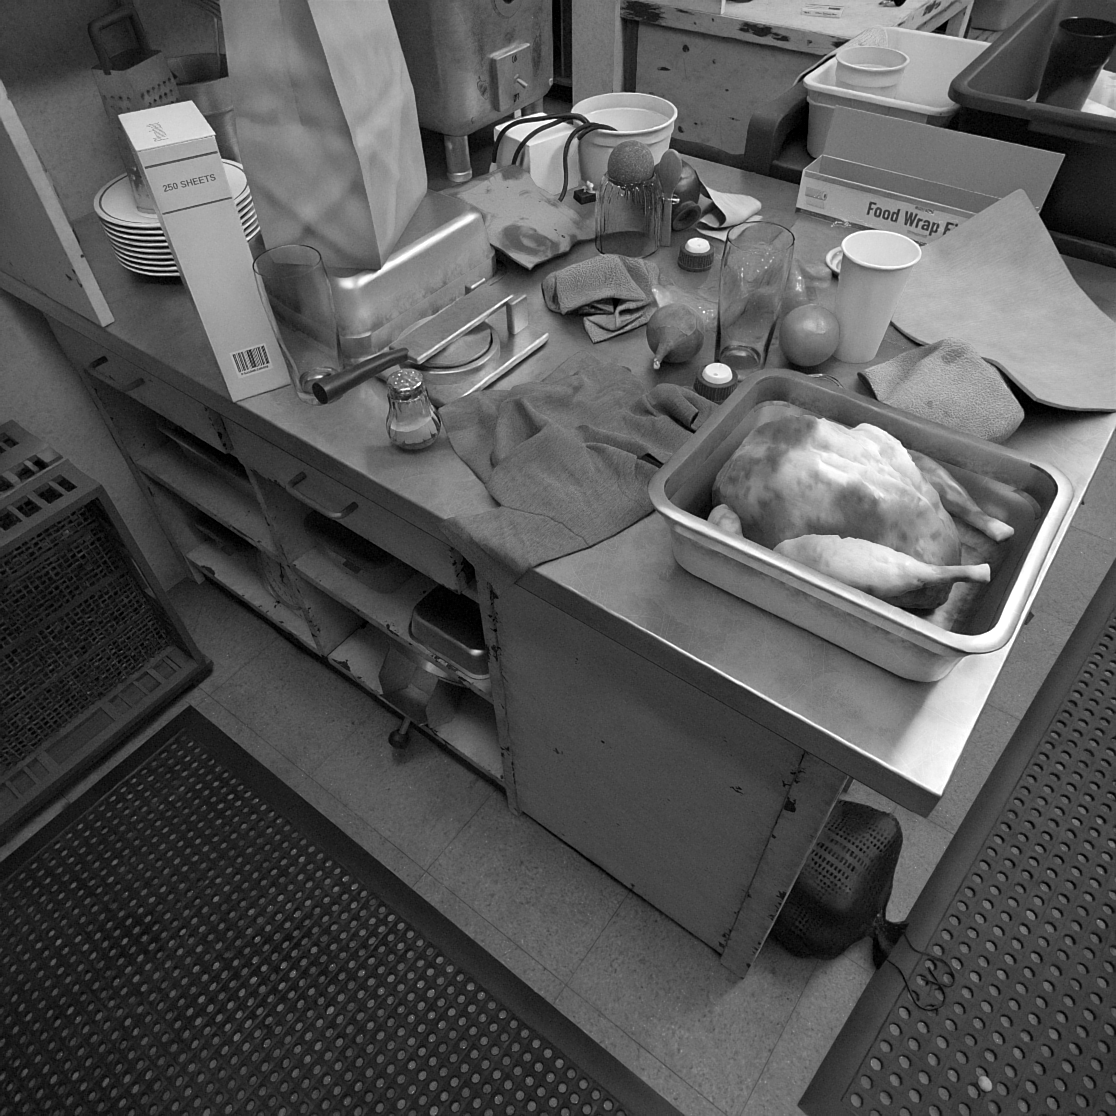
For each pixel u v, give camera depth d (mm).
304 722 1646
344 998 1297
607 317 1112
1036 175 1156
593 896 1403
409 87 1070
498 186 1284
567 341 1095
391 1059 1240
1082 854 1425
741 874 1085
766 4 2174
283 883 1421
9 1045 1264
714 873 1135
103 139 1361
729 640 760
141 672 1662
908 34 1521
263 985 1320
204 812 1513
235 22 861
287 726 1641
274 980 1317
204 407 1181
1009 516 800
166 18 1357
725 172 1433
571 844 1425
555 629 988
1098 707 1614
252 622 1820
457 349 1010
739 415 852
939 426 804
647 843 1216
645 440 949
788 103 1414
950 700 712
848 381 1021
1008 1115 1173
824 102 1365
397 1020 1274
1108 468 2086
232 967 1332
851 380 1022
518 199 1277
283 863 1454
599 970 1324
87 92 1312
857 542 708
